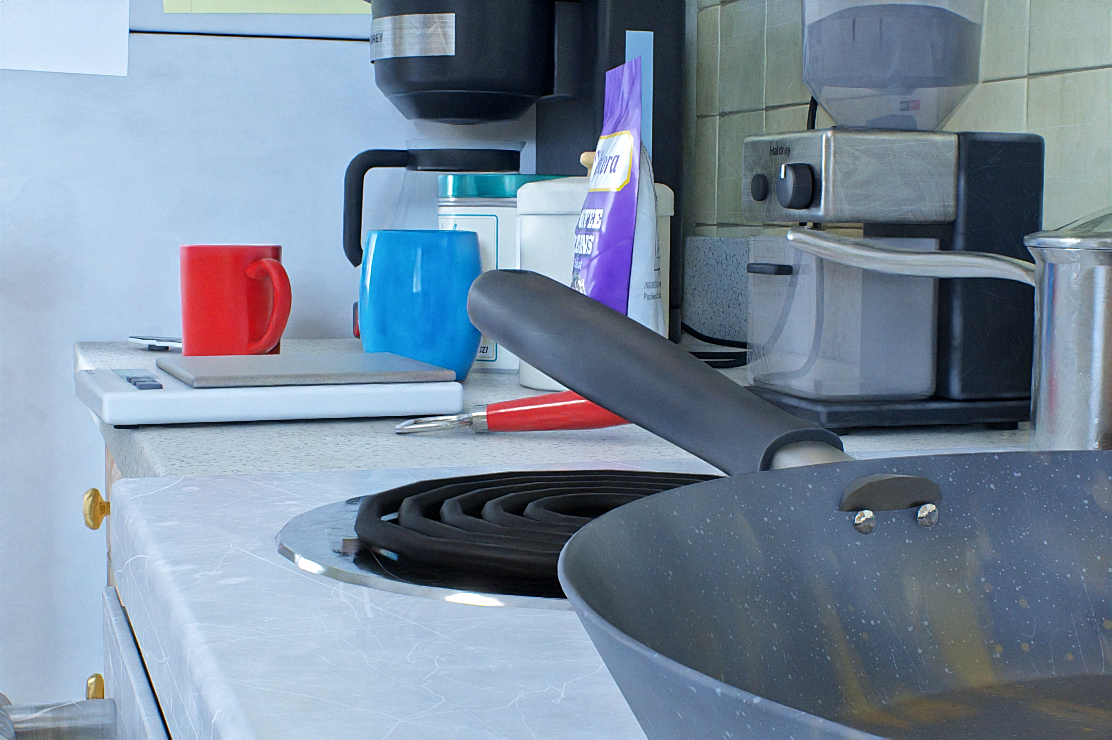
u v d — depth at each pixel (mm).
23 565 1638
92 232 1631
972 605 380
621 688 245
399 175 1716
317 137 1688
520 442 930
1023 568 388
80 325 1635
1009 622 381
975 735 335
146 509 680
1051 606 386
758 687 330
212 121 1656
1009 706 355
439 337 1210
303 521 643
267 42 1666
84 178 1625
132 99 1632
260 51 1664
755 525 357
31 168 1609
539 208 1191
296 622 495
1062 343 691
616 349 460
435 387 1024
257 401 986
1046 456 402
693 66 1815
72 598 1655
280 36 1679
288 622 495
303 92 1680
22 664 1646
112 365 1371
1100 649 383
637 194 1042
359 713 406
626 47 1507
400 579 542
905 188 962
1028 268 789
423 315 1205
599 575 290
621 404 452
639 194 1048
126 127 1632
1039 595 386
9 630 1639
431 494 653
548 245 1191
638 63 1036
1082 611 387
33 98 1604
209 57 1650
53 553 1646
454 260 1212
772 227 1636
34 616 1645
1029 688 369
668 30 1518
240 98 1662
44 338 1626
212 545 608
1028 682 374
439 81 1490
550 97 1557
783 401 1004
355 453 882
